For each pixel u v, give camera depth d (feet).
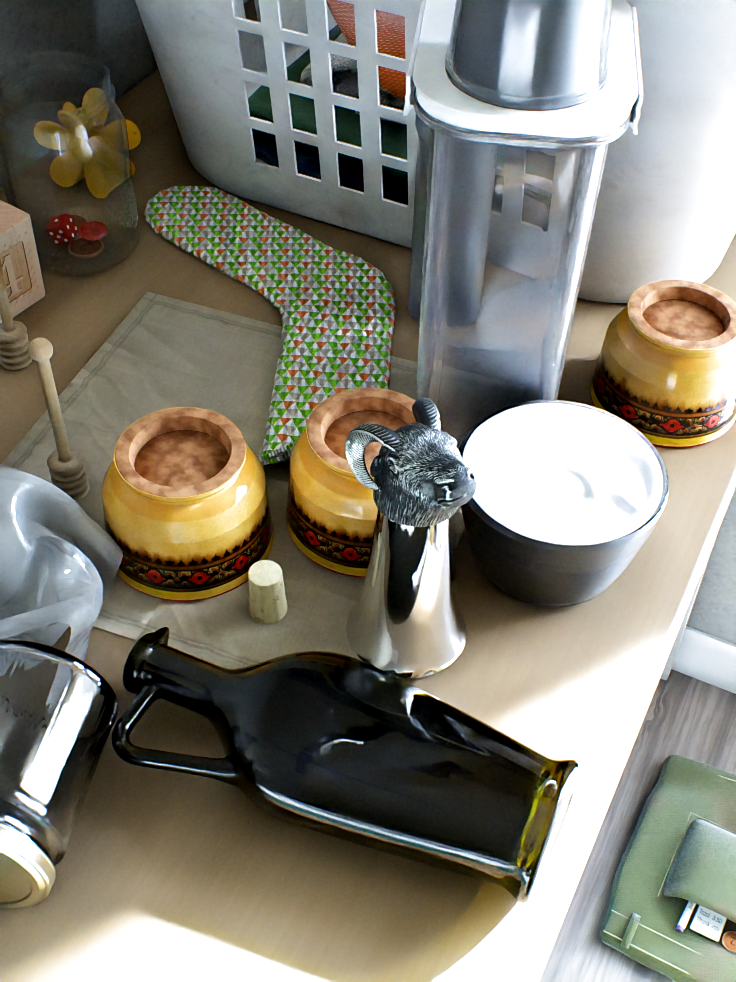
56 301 2.739
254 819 1.862
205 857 1.816
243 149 2.906
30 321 2.687
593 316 2.749
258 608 2.090
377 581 1.958
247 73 2.719
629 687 2.048
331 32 3.418
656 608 2.168
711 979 4.608
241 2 3.321
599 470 2.090
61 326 2.677
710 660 5.566
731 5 2.123
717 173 2.464
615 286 2.726
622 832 5.130
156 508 2.040
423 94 1.848
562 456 2.112
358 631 2.063
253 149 2.895
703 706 5.581
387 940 1.735
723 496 2.366
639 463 2.115
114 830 1.843
